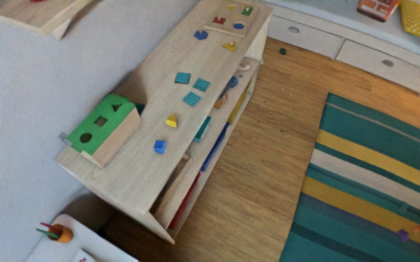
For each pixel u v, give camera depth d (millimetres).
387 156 1536
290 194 1420
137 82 933
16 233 733
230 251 1258
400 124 1673
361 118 1703
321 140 1607
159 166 744
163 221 991
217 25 1105
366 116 1712
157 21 1018
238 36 1077
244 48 1035
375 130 1647
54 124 735
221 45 1046
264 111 1747
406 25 1628
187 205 1333
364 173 1475
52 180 815
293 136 1633
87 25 700
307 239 1277
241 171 1501
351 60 1928
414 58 1634
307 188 1430
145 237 1298
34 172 727
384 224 1301
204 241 1286
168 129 816
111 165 747
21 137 638
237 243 1279
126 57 931
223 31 1088
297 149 1580
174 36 1082
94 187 753
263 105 1776
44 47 600
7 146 605
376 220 1316
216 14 1153
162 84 926
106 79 878
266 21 1263
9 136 601
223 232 1311
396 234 1266
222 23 1112
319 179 1460
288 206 1382
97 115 723
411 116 1720
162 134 806
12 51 524
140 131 813
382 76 1887
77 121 825
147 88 916
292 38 2048
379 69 1856
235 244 1277
